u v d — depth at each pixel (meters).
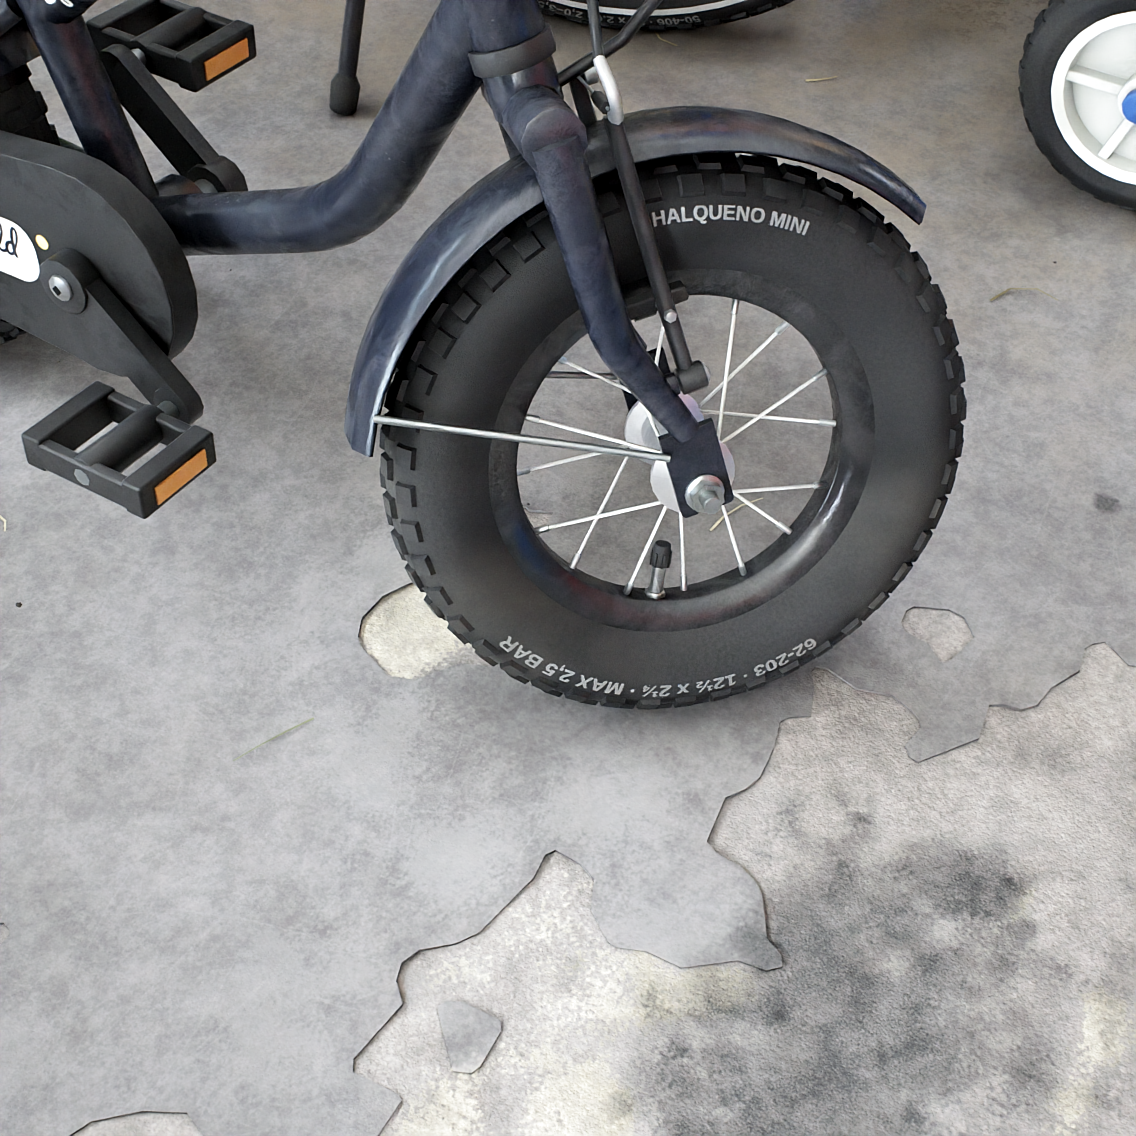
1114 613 0.992
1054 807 0.908
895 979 0.844
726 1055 0.818
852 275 0.822
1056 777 0.921
